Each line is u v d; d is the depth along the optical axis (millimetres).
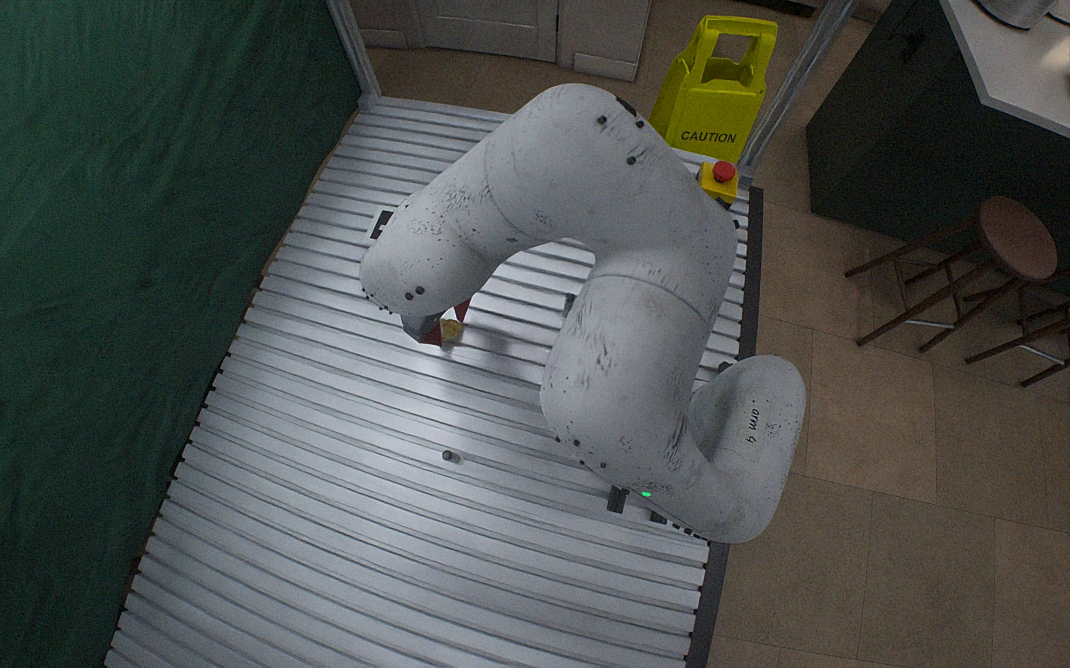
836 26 487
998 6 973
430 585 564
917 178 1437
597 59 2058
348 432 633
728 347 666
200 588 548
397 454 632
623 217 206
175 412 598
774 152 1944
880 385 1516
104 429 480
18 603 386
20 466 381
